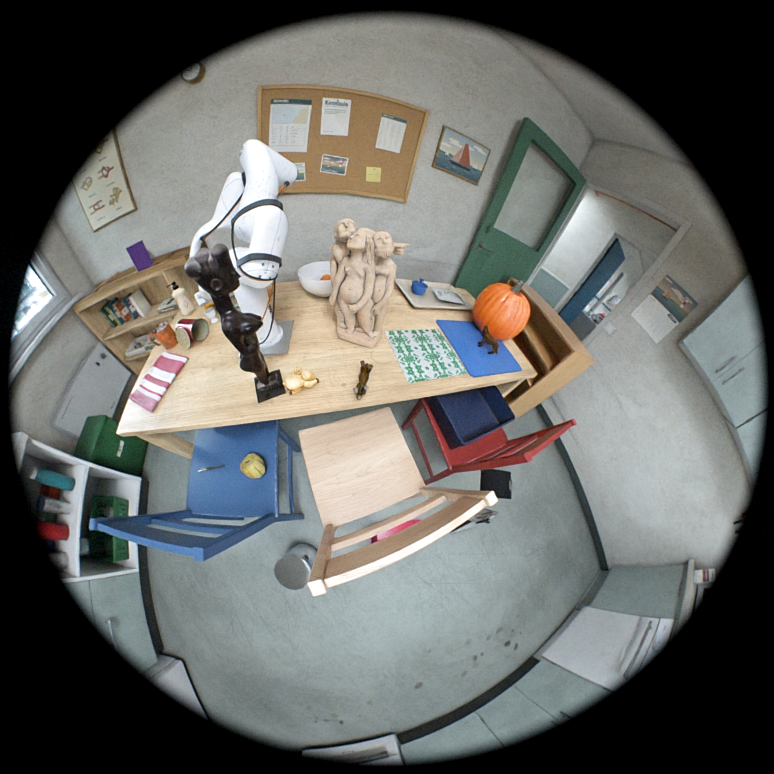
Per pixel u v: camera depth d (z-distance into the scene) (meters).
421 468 1.151
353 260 0.413
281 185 0.297
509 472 1.222
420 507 0.466
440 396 0.935
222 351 0.503
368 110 0.357
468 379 0.638
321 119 0.357
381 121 0.421
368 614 0.589
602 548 0.768
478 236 1.070
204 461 0.529
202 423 0.364
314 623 0.504
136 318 0.640
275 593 0.559
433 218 1.013
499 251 1.191
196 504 0.431
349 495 0.611
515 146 0.472
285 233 0.314
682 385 0.383
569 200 0.718
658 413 0.556
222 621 0.348
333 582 0.207
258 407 0.432
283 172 0.260
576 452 1.238
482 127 0.440
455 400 0.947
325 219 0.877
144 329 0.824
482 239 1.093
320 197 0.749
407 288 0.955
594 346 1.028
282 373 0.506
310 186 0.667
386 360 0.611
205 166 0.332
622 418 0.837
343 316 0.590
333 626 0.514
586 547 0.852
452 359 0.679
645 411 0.655
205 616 0.323
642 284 0.532
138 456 0.621
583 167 0.482
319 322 0.662
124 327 0.575
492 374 0.679
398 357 0.627
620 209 0.700
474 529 0.955
